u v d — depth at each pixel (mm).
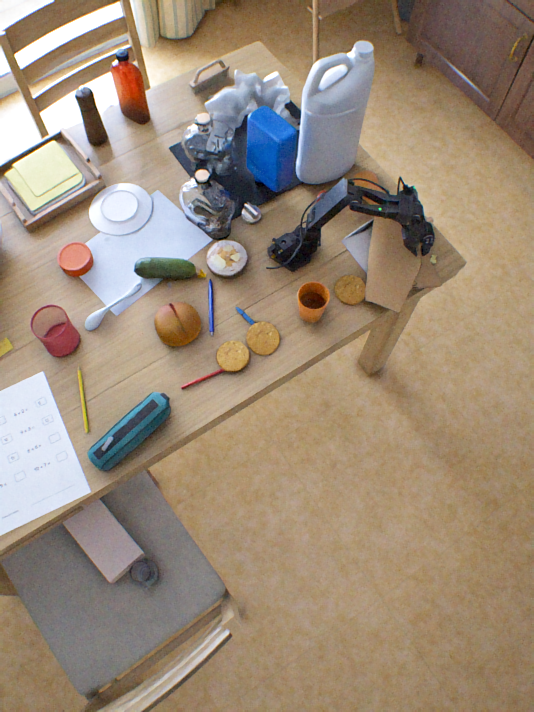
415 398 2070
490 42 2180
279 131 1261
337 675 1729
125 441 1187
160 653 1367
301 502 1932
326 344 1328
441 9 2298
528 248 2313
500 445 2006
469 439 2014
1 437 1240
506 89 2242
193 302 1366
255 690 1712
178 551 1429
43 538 1437
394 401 2066
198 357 1314
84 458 1226
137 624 1363
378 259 1365
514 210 2384
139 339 1330
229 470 1971
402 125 2553
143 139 1554
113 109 1597
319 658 1748
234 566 1853
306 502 1932
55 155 1496
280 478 1962
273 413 2048
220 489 1947
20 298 1370
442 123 2562
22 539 1172
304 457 1989
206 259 1383
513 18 2024
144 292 1375
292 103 1600
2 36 1521
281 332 1338
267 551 1872
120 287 1380
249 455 1991
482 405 2061
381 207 1215
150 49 2735
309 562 1859
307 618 1793
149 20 2557
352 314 1357
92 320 1325
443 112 2588
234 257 1367
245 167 1512
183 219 1454
